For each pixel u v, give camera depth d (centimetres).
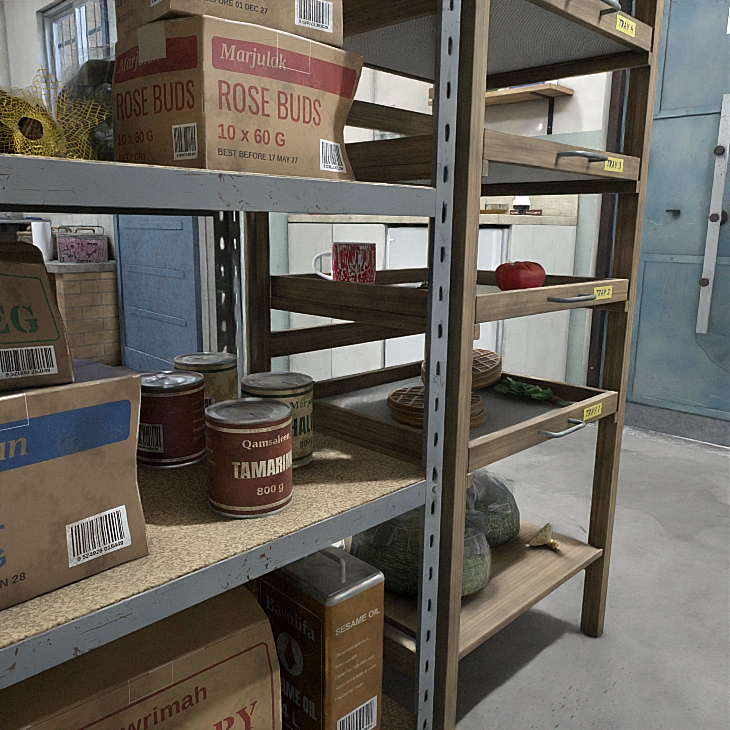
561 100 283.5
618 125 274.2
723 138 245.4
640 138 121.7
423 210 81.0
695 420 271.6
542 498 215.1
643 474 237.4
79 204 52.0
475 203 88.2
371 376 145.4
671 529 194.1
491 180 133.0
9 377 56.7
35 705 65.1
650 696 124.5
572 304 111.9
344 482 88.2
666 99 262.6
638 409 287.6
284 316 336.5
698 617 150.1
